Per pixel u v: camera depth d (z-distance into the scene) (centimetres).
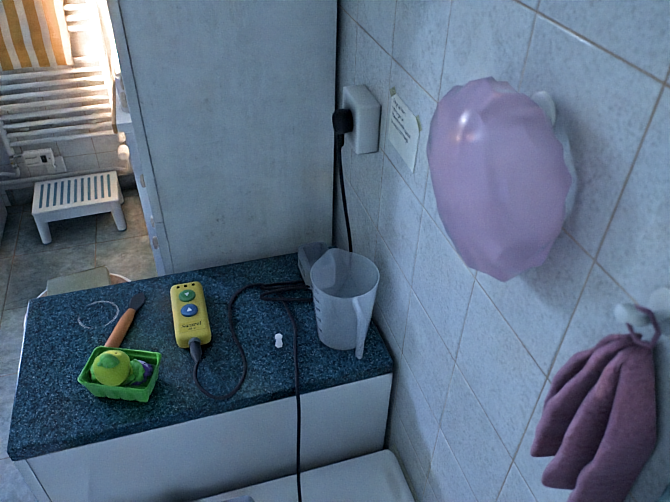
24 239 248.0
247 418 96.0
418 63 71.7
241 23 92.8
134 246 246.4
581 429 43.9
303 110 105.9
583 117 44.7
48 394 91.7
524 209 44.4
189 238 115.7
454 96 50.3
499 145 44.4
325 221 123.8
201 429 94.1
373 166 95.1
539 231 45.1
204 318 101.1
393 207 89.3
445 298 76.2
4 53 218.6
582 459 46.3
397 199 87.0
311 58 100.1
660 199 38.7
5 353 198.8
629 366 39.8
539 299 54.9
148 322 104.6
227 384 94.4
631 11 38.3
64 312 105.9
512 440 64.9
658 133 37.9
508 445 66.0
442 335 79.3
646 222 40.3
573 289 49.6
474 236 50.0
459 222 51.8
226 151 106.2
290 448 105.7
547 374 55.9
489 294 64.4
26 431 86.3
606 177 43.4
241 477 106.8
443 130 51.1
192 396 92.3
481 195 46.8
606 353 41.0
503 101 45.3
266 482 104.5
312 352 100.2
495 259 49.1
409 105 76.7
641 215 40.6
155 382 94.2
